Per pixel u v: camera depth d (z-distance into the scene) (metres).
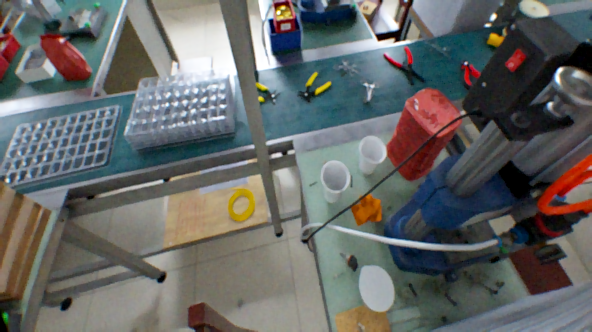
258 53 2.407
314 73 1.102
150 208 1.606
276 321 1.282
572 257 1.431
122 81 1.850
